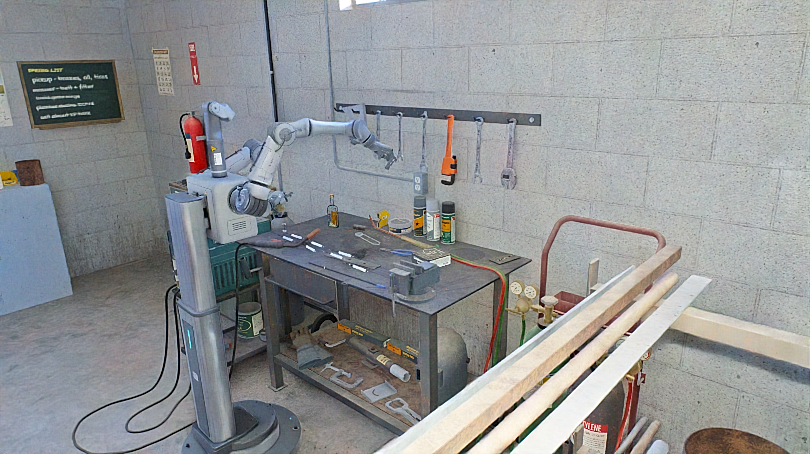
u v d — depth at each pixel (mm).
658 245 1914
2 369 3255
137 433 2660
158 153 4809
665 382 2149
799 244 1737
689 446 1916
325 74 3071
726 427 2031
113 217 4802
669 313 827
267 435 2450
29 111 4183
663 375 2148
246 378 3098
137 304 4090
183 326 2272
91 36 4413
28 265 4020
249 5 3396
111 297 4225
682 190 1936
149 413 2810
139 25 4468
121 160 4762
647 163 1995
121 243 4894
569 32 2075
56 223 4104
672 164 1938
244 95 3672
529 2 2154
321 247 2622
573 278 2315
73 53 4342
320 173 3317
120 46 4586
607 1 1956
